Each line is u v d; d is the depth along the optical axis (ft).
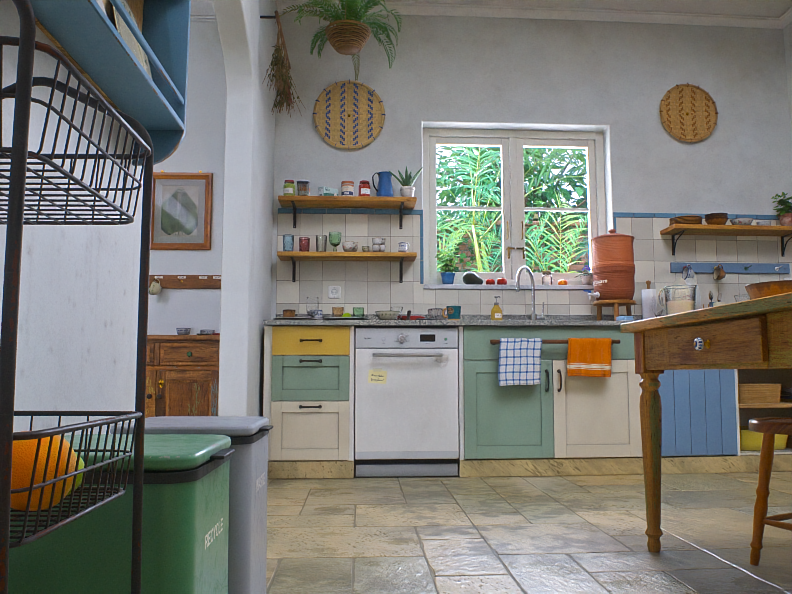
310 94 15.959
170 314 15.302
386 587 6.575
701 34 16.638
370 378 13.530
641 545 8.095
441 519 9.628
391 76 16.105
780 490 11.656
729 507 10.277
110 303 5.479
